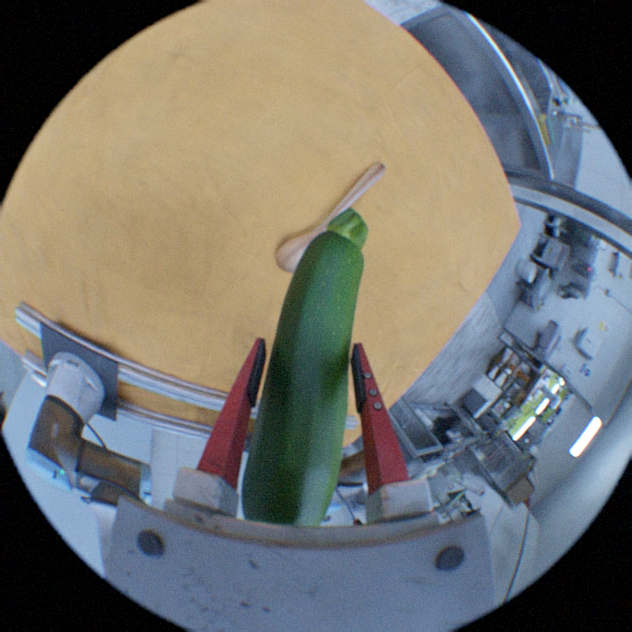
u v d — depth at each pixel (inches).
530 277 81.66
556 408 159.72
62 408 6.03
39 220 4.61
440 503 74.88
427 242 15.48
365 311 16.75
